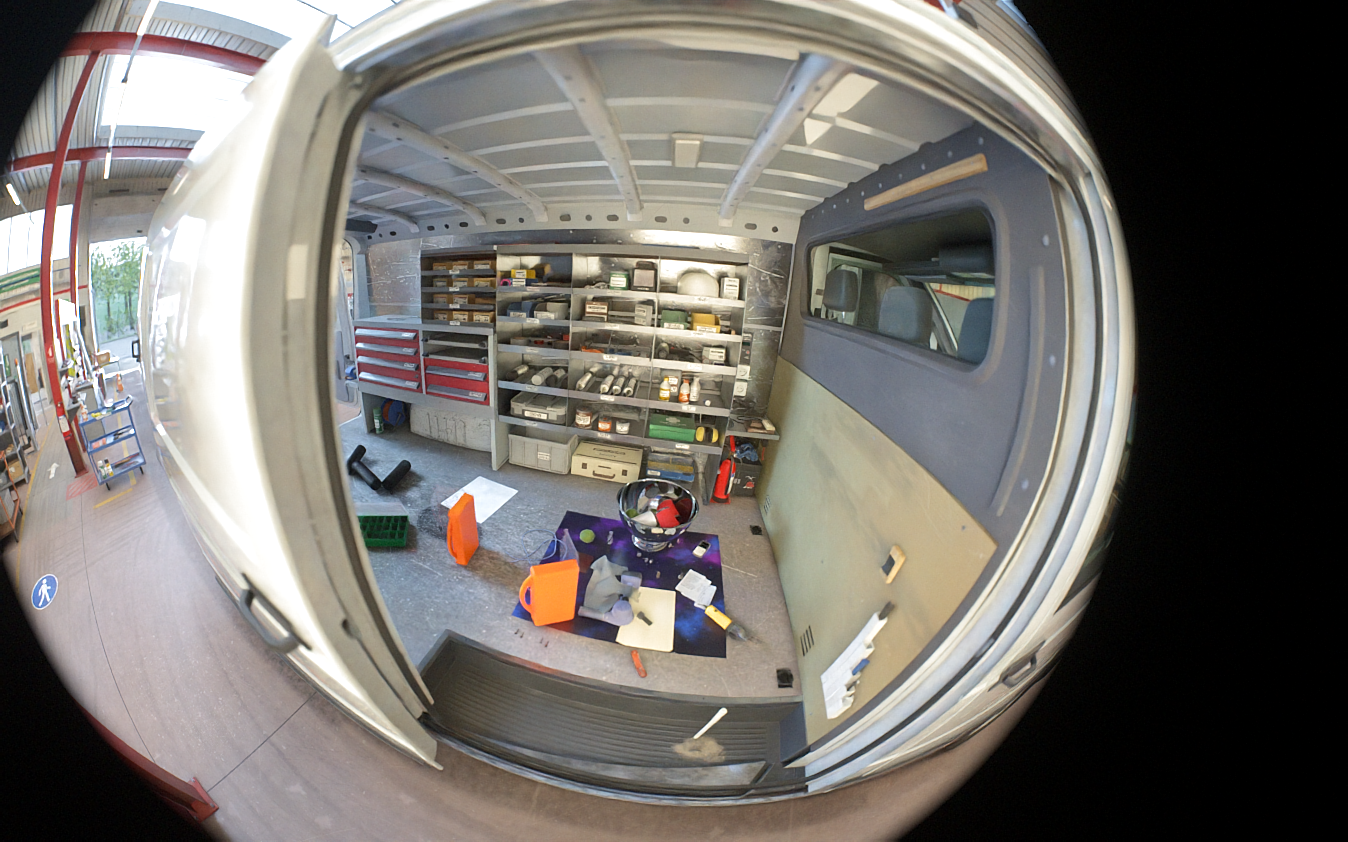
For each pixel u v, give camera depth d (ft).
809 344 4.360
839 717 1.201
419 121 2.527
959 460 1.202
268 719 2.134
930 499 1.403
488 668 3.048
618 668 2.766
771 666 2.419
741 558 4.271
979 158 0.748
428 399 7.039
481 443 7.651
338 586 1.482
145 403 11.839
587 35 0.994
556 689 2.767
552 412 6.501
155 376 1.776
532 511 5.616
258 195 0.731
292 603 0.964
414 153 3.358
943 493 1.274
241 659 2.944
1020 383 0.699
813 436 3.826
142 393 13.160
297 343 1.280
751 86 1.647
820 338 3.985
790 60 1.211
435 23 0.911
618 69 1.765
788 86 1.474
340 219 1.357
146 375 2.020
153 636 2.049
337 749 2.197
